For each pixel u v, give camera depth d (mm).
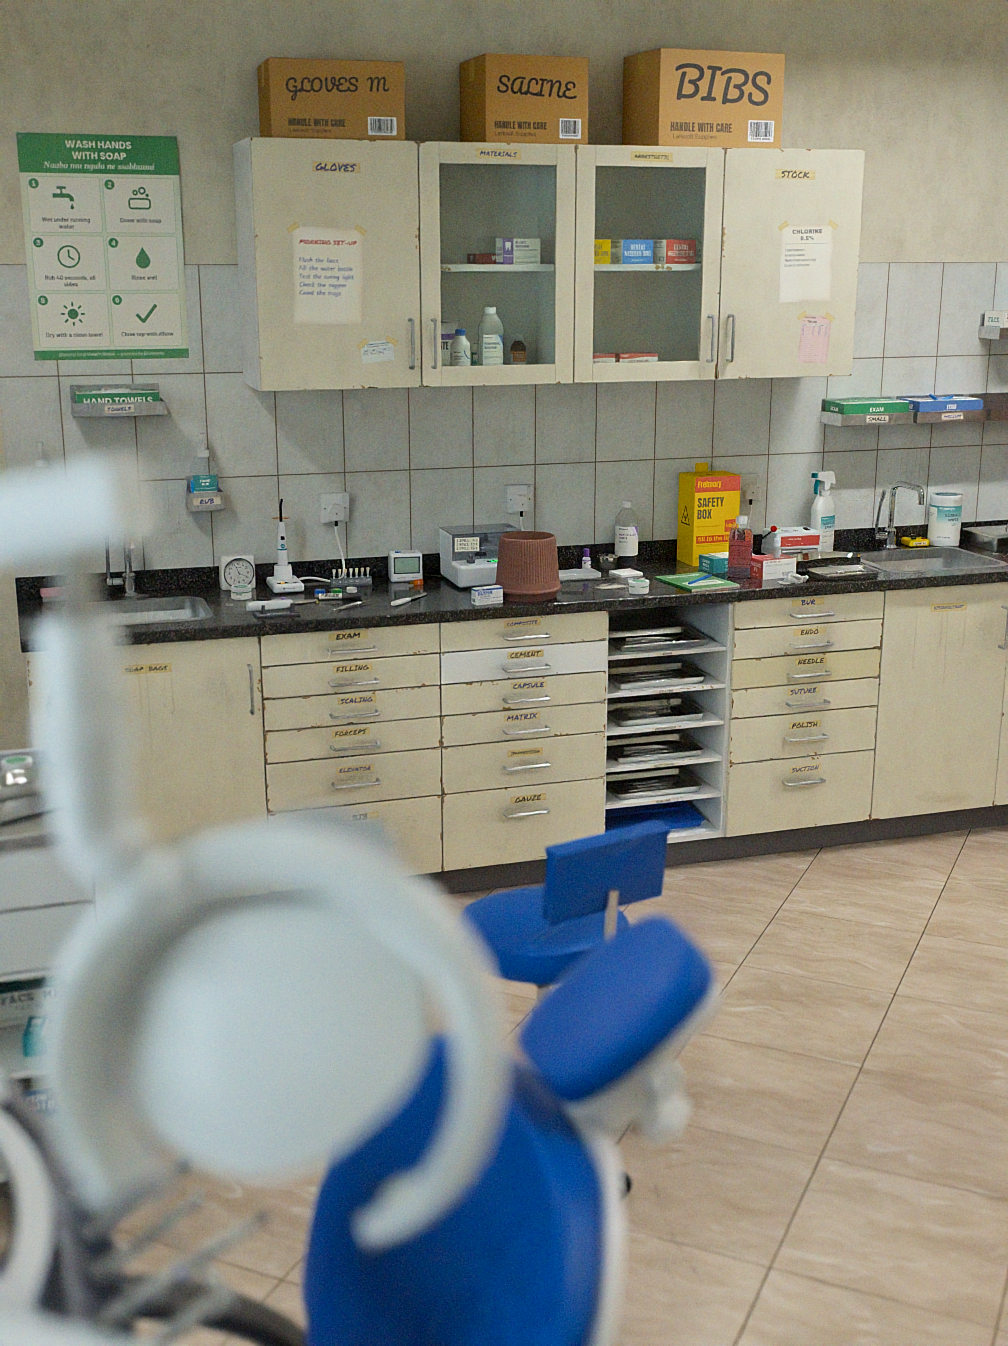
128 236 4304
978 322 5178
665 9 4610
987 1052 3704
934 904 4542
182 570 4568
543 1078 1577
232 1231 1436
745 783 4748
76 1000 969
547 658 4445
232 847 967
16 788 3041
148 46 4209
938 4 4866
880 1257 2950
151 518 915
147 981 1000
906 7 4836
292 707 4249
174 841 4241
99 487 884
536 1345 1387
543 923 3169
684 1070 3619
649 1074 1574
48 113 4175
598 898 2971
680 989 1561
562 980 1686
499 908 3237
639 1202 3118
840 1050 3711
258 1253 2961
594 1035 1575
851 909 4507
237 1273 2904
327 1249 1827
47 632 921
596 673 4503
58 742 928
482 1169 1614
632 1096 1594
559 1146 1548
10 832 2875
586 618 4451
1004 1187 3172
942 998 3970
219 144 4325
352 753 4335
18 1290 1327
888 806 4929
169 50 4227
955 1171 3226
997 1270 2915
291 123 4115
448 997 948
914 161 4972
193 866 967
